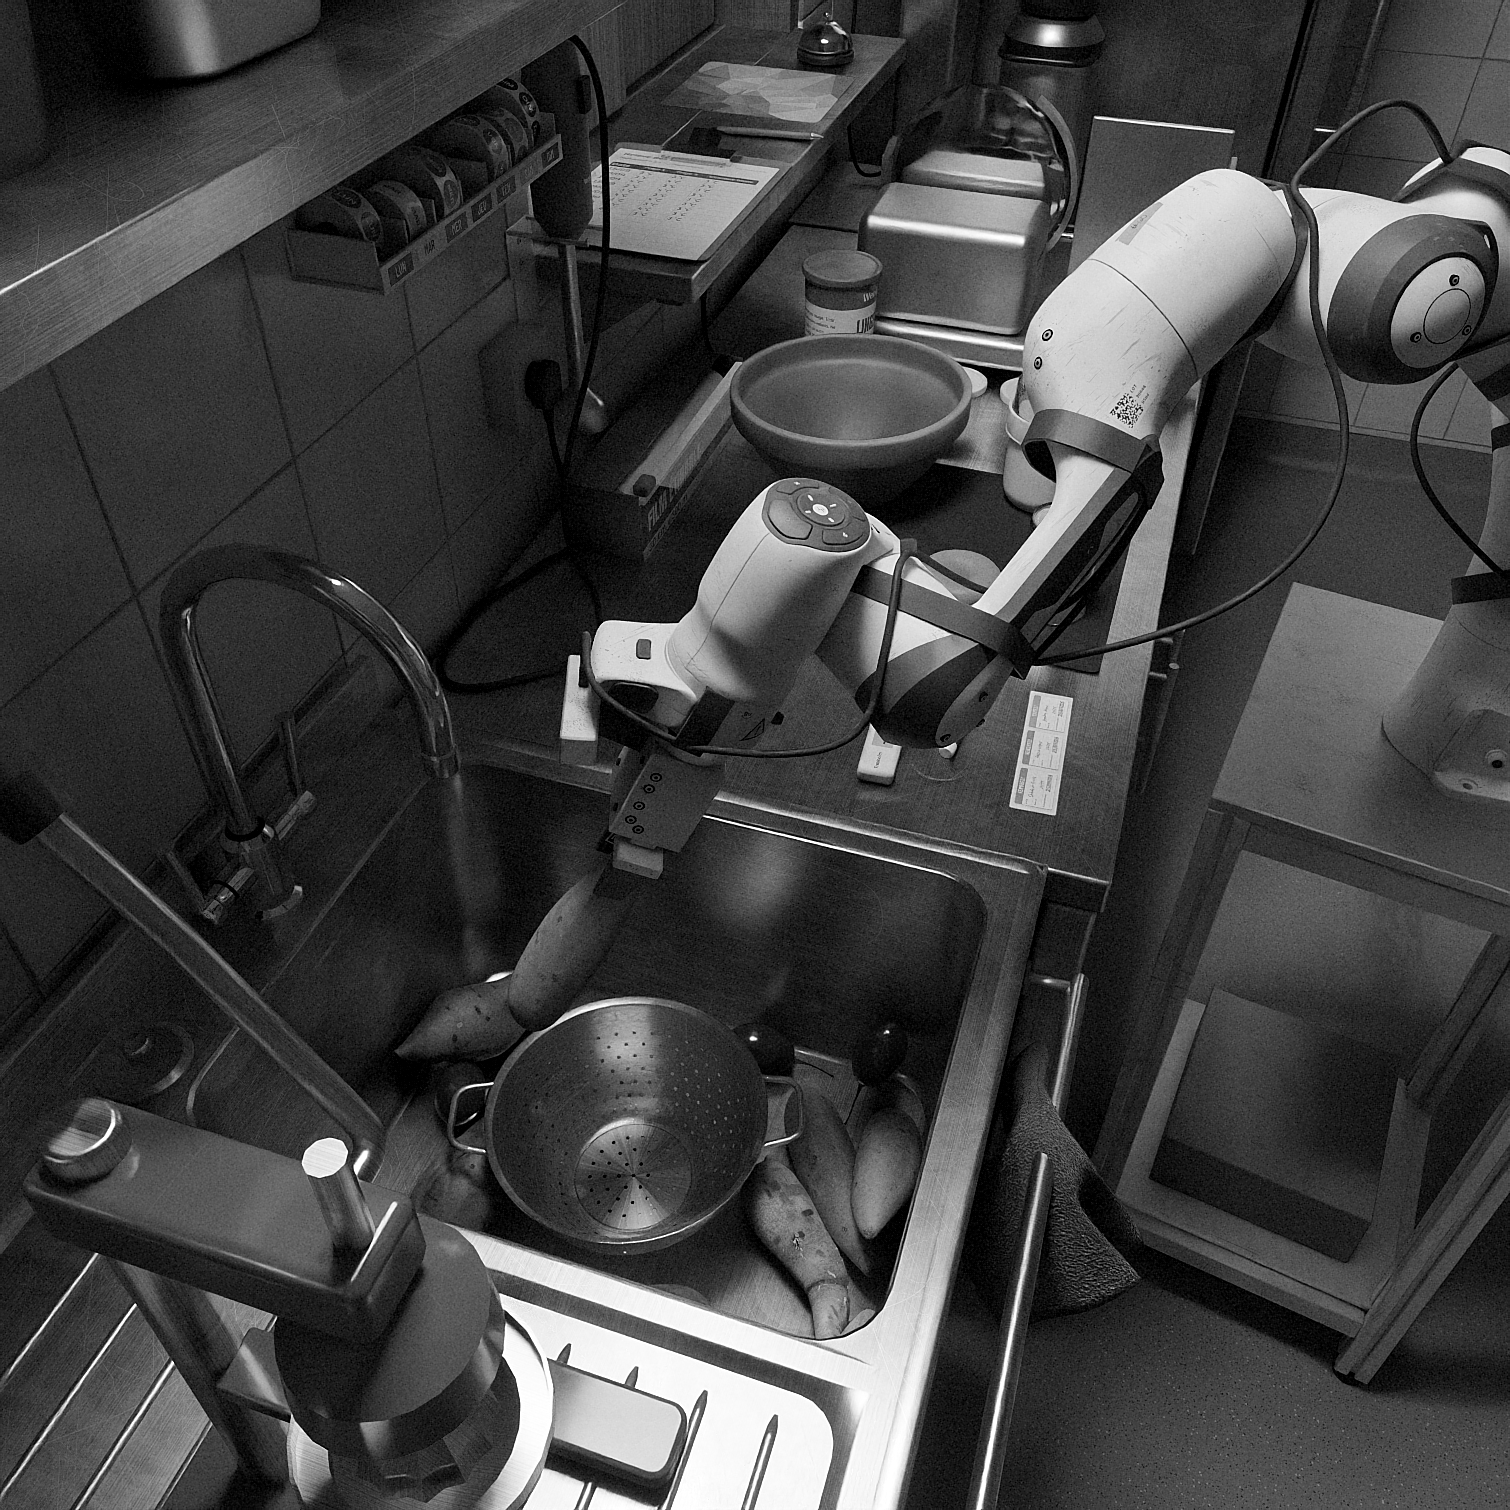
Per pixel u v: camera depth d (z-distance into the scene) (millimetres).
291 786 1087
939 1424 1641
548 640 1401
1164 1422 1648
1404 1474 1610
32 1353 826
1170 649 1623
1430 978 2164
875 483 1518
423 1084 1292
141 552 954
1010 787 1245
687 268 1422
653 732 875
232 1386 650
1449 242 825
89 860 502
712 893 1232
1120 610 1455
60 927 960
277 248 1024
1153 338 845
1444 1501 1589
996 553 1530
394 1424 532
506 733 1291
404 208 1050
